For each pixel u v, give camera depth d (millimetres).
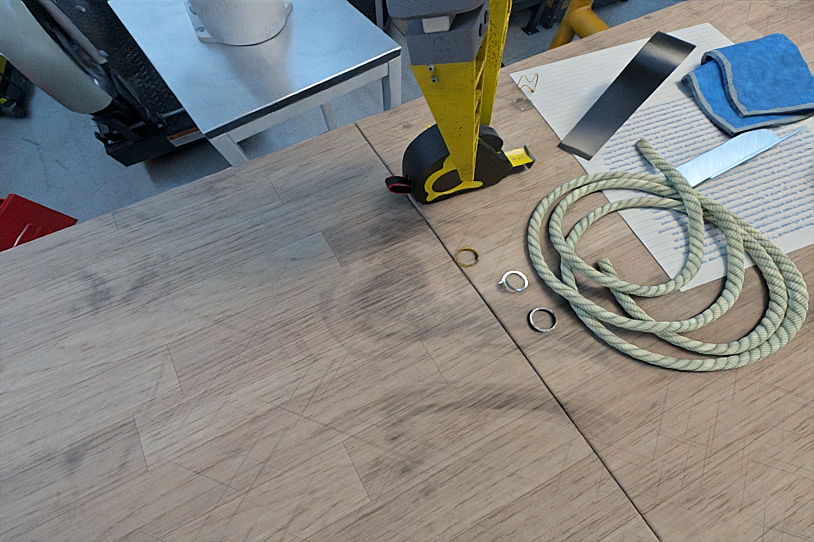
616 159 284
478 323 232
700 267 246
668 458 200
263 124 494
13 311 239
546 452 202
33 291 245
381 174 282
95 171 1373
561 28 1221
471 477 197
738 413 209
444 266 249
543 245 255
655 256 250
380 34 522
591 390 215
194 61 503
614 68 326
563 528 188
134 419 211
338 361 224
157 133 1207
